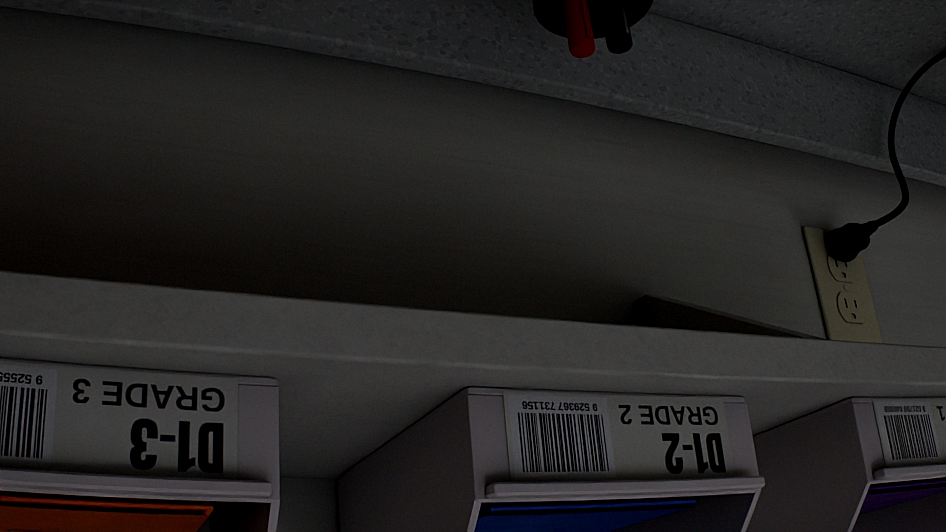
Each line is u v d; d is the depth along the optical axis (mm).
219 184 543
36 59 522
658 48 704
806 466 440
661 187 700
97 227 498
